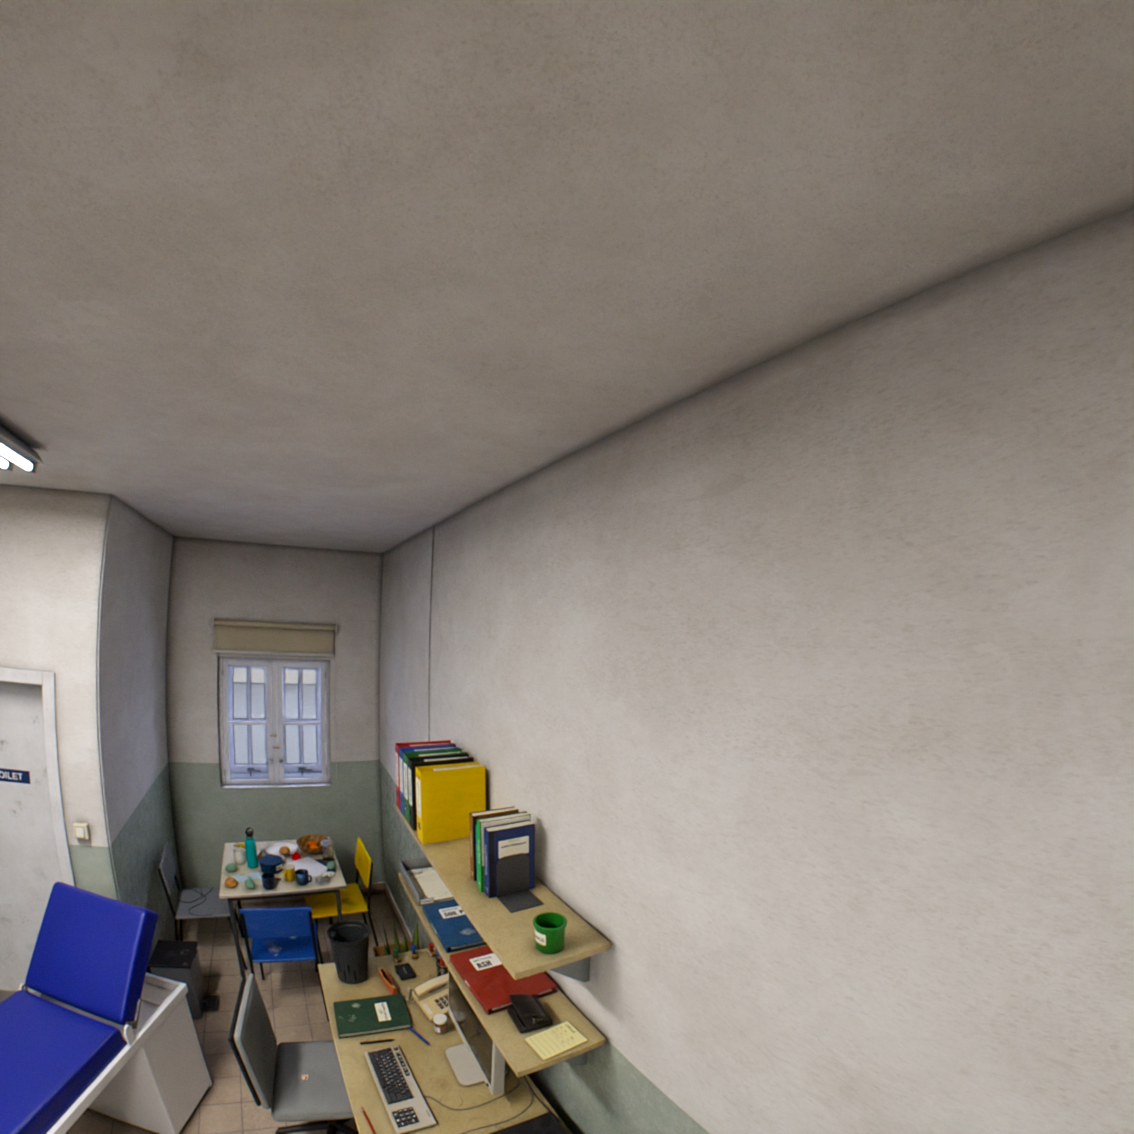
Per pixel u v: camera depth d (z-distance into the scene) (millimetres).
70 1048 830
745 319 780
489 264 660
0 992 1210
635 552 1230
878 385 710
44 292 543
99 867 1643
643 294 730
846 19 268
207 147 388
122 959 1230
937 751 582
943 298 606
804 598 813
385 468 1682
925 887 548
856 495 741
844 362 764
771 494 892
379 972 1836
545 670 1568
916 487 653
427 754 2022
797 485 843
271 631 3603
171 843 2844
